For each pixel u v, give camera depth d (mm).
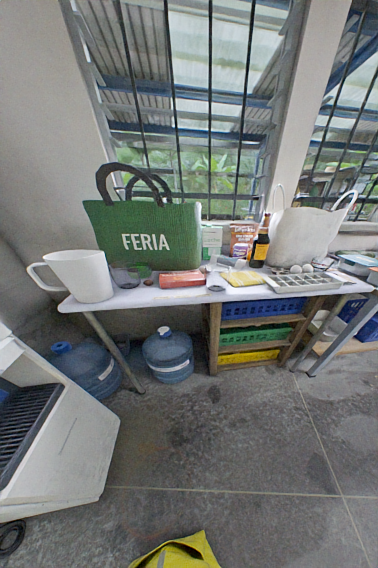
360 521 622
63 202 725
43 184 677
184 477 711
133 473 718
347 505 654
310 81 607
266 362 1162
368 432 867
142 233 616
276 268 738
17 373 461
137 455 769
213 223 864
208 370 1165
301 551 565
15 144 595
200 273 648
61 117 572
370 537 592
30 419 429
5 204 699
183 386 1061
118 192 751
